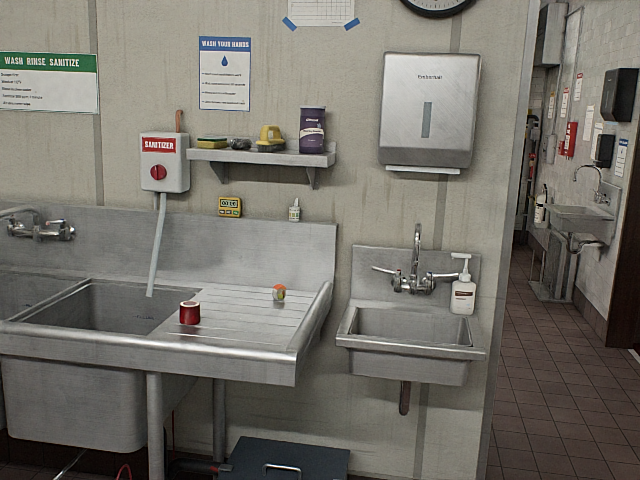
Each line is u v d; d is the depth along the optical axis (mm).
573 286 4927
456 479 2203
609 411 3164
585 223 4061
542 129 6725
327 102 1986
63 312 1956
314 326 1720
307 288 2082
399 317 1992
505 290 2020
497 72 1880
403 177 1998
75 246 2194
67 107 2133
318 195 2058
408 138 1839
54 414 1660
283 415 2262
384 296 2074
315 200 2064
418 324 1986
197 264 2131
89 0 2040
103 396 1620
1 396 1726
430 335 1986
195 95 2053
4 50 2131
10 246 2239
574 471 2620
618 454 2766
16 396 1667
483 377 2102
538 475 2580
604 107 4061
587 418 3081
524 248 6854
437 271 2025
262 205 2099
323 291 1947
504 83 1883
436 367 1750
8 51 2125
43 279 2152
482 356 1680
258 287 2107
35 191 2230
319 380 2207
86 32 2068
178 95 2063
